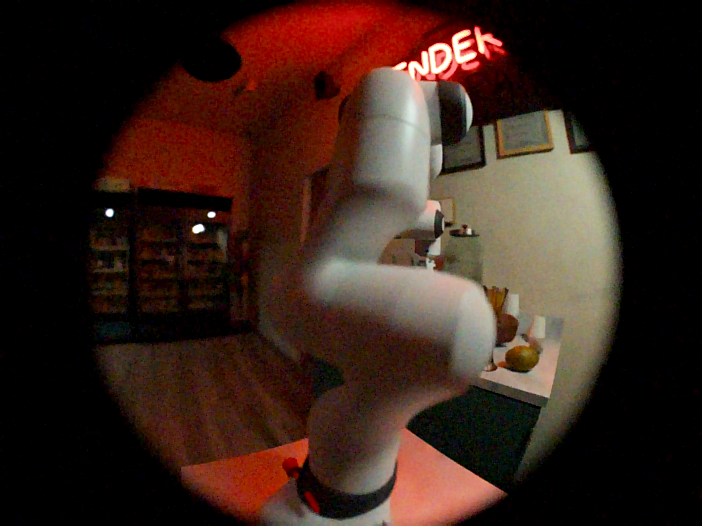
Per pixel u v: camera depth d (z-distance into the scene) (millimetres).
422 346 146
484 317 149
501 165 947
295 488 229
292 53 1903
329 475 200
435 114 278
